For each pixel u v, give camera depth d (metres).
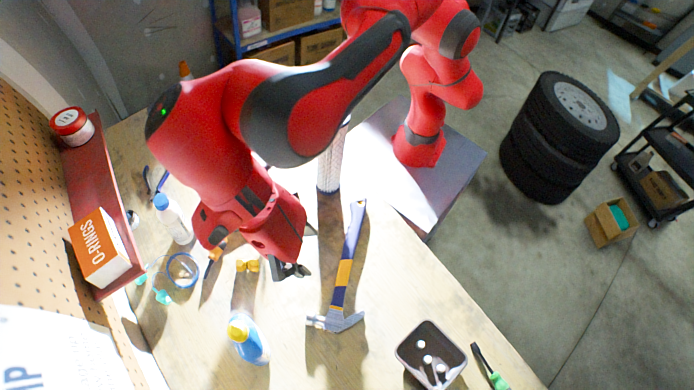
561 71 3.241
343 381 0.616
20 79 0.599
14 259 0.297
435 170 1.117
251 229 0.430
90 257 0.406
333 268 0.742
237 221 0.396
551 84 1.752
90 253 0.409
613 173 2.432
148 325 0.607
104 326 0.407
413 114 0.964
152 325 0.609
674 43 3.800
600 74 3.490
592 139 1.551
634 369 1.532
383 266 0.760
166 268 0.673
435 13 0.496
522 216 2.016
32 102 0.592
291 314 0.676
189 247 0.718
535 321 1.648
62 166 0.535
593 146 1.590
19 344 0.251
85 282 0.420
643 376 1.516
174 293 0.656
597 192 2.262
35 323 0.277
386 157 1.118
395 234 0.807
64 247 0.406
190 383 0.563
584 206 2.155
